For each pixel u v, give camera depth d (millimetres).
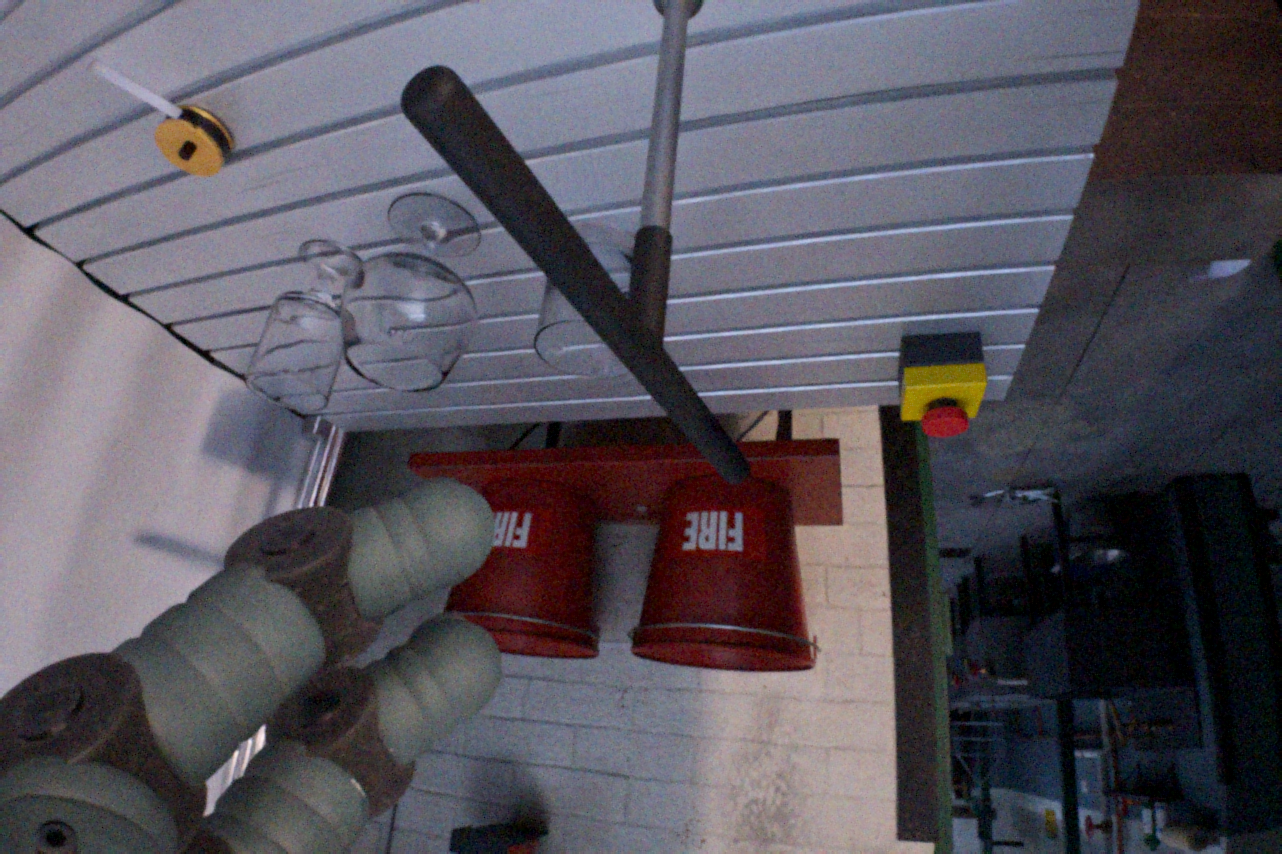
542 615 982
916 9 323
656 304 208
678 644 871
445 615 78
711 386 714
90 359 626
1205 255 1440
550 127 419
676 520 987
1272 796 1987
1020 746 5208
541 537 1039
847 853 953
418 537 66
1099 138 375
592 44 362
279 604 56
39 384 572
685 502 993
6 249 535
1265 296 1528
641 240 219
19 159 461
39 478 571
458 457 1079
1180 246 1429
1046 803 4395
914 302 548
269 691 54
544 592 1000
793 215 471
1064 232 452
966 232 466
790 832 989
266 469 842
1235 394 1973
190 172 446
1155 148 1199
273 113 420
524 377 743
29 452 563
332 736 61
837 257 507
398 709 66
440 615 78
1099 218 1394
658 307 208
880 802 970
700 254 520
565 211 500
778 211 469
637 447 989
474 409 826
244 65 398
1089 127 369
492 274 578
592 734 1142
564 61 375
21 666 531
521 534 1037
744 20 340
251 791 56
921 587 1081
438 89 120
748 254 514
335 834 58
